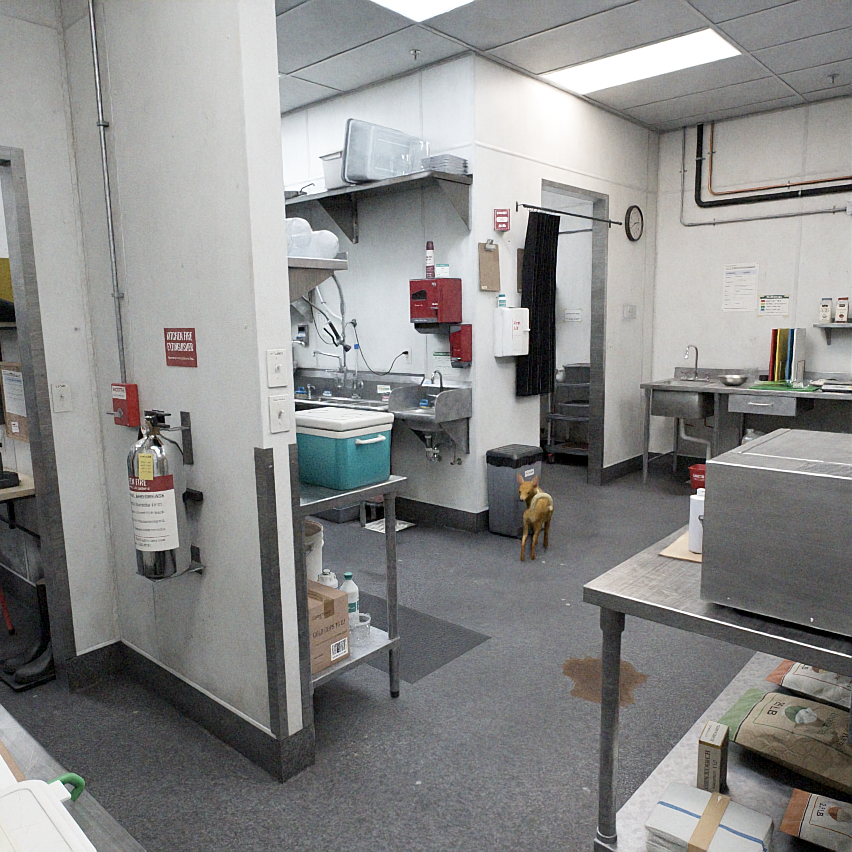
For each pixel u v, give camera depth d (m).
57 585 2.806
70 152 2.694
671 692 2.807
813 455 1.432
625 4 3.789
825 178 5.638
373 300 5.283
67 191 2.702
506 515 4.782
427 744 2.495
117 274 2.605
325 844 2.028
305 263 2.226
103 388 2.812
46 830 0.697
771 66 4.797
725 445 6.445
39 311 2.663
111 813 2.173
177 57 2.158
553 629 3.391
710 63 4.700
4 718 1.086
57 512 2.780
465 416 4.739
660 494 5.885
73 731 2.614
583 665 3.034
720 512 1.395
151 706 2.775
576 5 3.802
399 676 2.808
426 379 5.023
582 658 3.099
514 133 4.809
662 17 3.973
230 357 2.181
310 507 2.334
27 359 2.692
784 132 5.789
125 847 0.814
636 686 2.855
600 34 4.198
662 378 6.758
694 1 3.774
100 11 2.427
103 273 2.679
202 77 2.084
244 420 2.176
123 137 2.442
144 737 2.568
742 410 5.572
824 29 4.182
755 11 3.914
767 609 1.359
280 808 2.181
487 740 2.512
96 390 2.851
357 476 2.519
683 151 6.322
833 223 5.643
